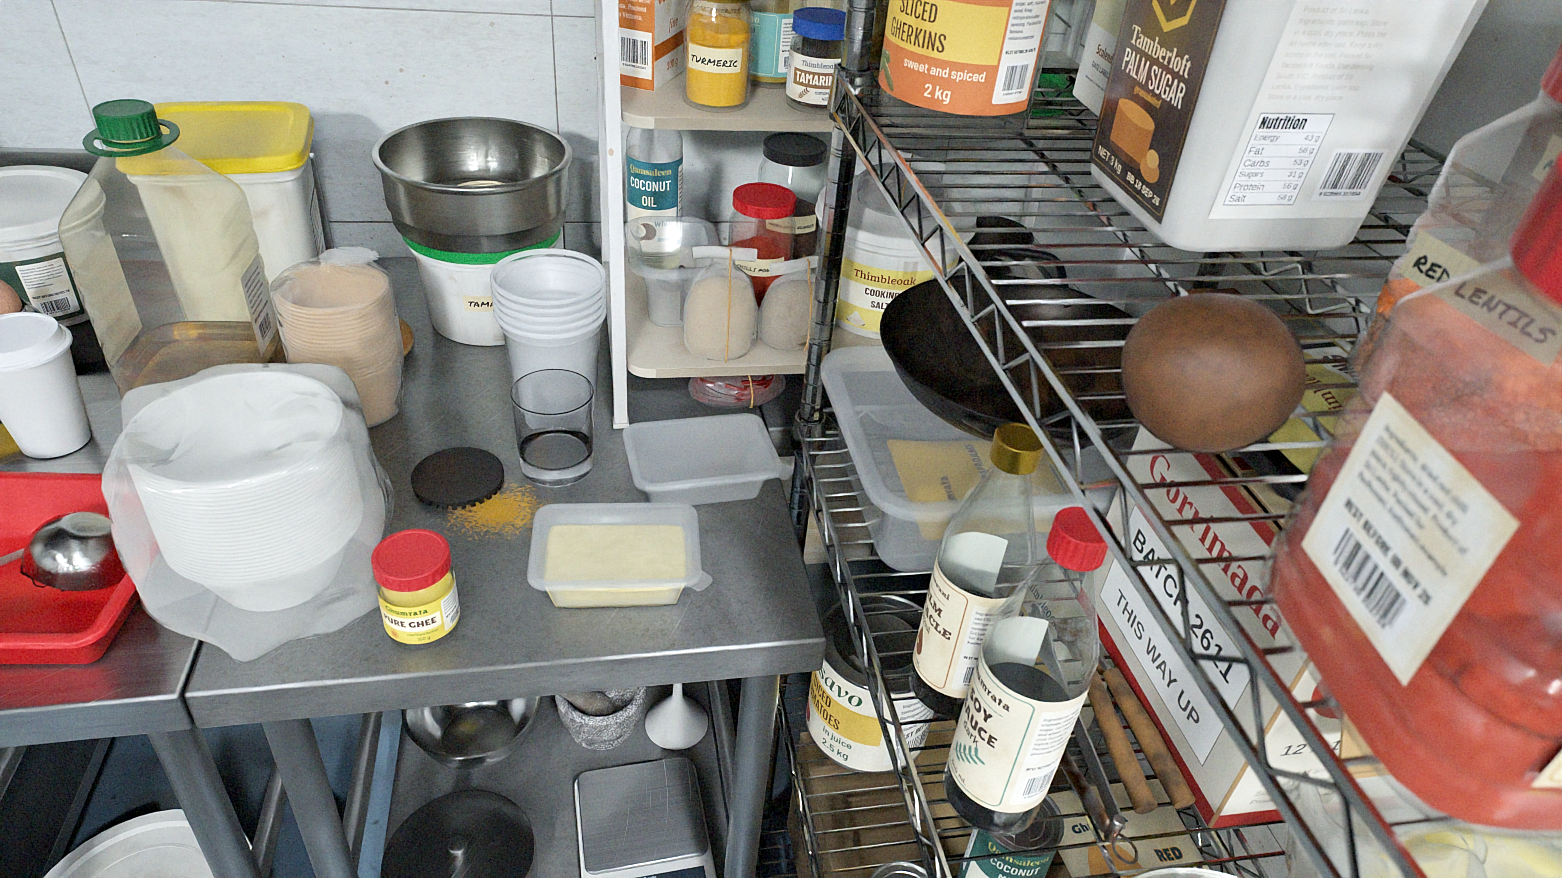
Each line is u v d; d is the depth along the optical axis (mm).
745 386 1171
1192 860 1096
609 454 1101
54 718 799
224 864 1008
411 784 1485
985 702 659
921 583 2188
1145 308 1324
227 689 817
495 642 877
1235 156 591
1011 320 547
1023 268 1371
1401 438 308
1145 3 632
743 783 1091
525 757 1536
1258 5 542
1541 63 781
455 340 1254
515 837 1361
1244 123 580
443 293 1210
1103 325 1003
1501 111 814
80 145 1358
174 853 1326
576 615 909
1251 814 739
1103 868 1081
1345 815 322
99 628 786
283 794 1181
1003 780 681
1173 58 607
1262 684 674
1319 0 538
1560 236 263
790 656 915
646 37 998
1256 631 677
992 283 578
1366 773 617
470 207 1110
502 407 1154
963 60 727
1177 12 599
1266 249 643
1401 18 553
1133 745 1403
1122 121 669
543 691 884
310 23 1317
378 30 1335
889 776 1380
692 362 1115
